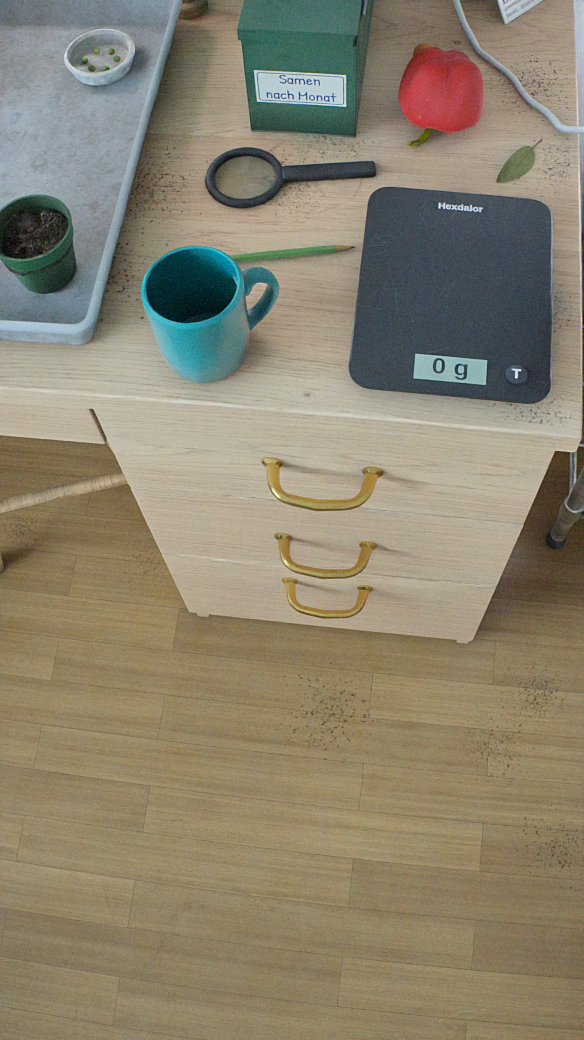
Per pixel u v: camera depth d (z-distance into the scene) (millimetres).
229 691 1515
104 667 1536
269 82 902
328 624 1448
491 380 828
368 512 1050
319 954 1365
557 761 1457
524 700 1494
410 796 1446
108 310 889
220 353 811
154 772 1471
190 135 968
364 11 862
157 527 1164
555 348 859
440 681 1510
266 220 922
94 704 1514
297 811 1443
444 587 1240
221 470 995
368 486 944
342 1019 1329
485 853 1410
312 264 901
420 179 936
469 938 1366
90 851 1429
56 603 1578
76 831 1441
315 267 899
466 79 892
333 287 890
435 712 1492
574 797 1435
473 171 938
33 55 1021
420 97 904
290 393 850
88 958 1371
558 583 1562
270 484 949
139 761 1478
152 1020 1336
